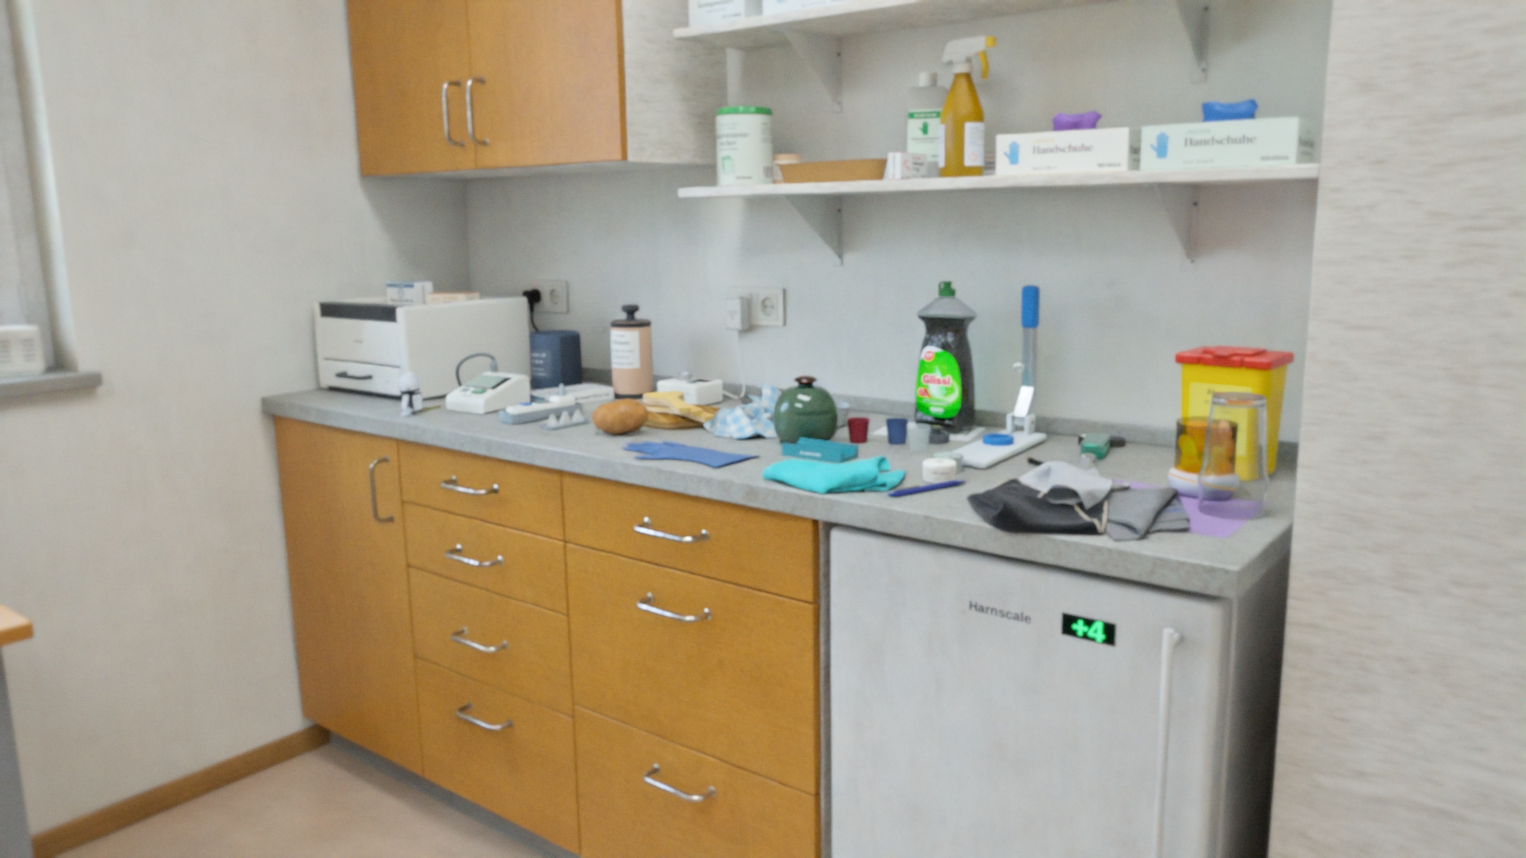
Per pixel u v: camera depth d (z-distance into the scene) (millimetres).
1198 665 1281
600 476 1839
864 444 1893
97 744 2339
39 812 2264
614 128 2107
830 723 1697
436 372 2442
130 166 2276
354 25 2578
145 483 2362
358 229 2695
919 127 1947
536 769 2120
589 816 2039
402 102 2509
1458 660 1167
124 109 2256
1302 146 1524
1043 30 1885
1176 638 1275
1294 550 1253
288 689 2672
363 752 2660
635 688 1904
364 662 2462
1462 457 1136
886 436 1958
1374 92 1135
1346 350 1188
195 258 2397
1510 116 1067
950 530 1432
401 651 2358
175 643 2447
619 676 1925
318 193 2604
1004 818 1479
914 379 2152
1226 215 1747
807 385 1879
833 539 1587
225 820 2412
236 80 2427
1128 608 1324
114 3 2221
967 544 1419
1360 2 1130
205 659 2504
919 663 1526
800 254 2276
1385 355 1165
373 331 2438
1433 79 1101
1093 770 1386
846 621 1595
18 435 2165
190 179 2372
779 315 2324
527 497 2009
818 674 1659
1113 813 1378
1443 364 1134
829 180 2016
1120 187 1845
